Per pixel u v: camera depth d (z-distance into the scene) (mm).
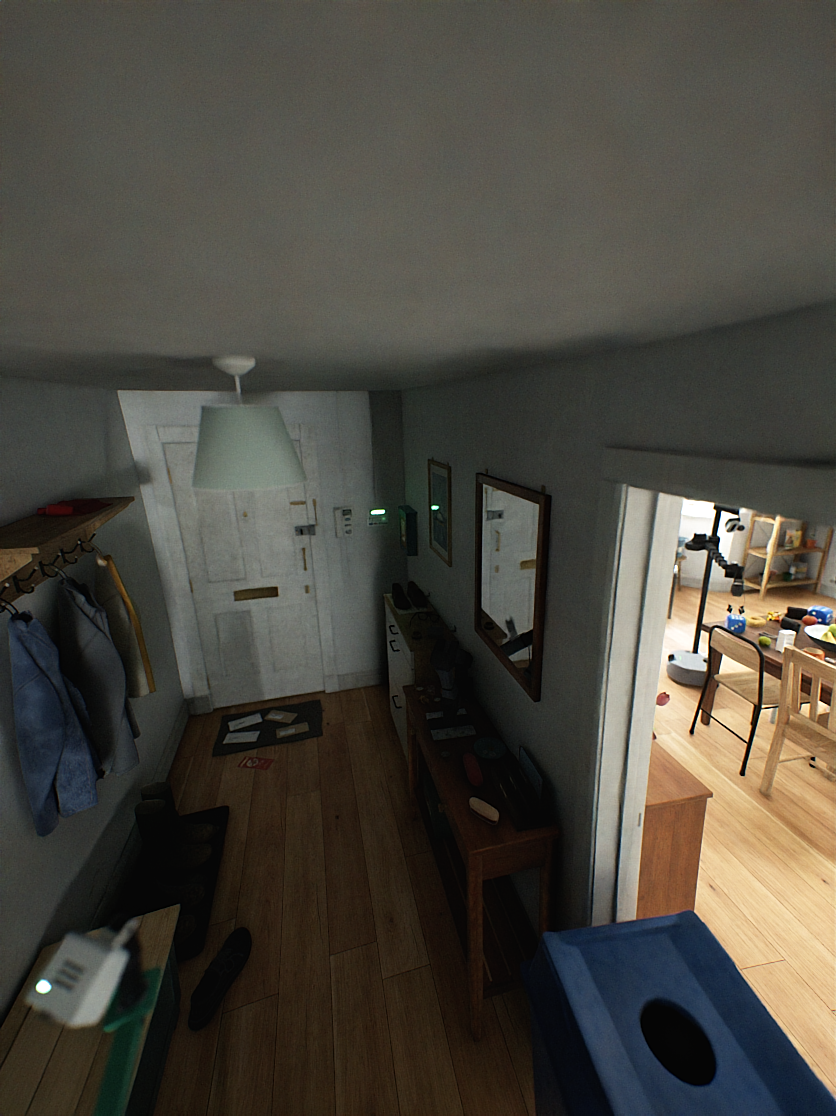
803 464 793
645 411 1112
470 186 273
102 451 2735
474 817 1751
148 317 640
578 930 1383
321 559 3682
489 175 262
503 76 191
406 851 2603
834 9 184
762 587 5592
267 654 3822
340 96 198
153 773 3010
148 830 2467
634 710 1389
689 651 4220
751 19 181
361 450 3533
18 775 1770
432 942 2195
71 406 2449
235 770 3213
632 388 1147
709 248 421
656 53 188
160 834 2494
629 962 1336
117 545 2774
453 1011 1977
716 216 349
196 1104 1805
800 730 2784
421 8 162
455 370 1656
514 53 181
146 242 360
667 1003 1274
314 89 195
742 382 884
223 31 171
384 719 3660
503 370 1752
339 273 431
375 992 2038
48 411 2226
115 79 195
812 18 185
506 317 672
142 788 2582
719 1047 1198
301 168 251
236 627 3705
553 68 189
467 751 2071
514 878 2253
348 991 2045
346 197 282
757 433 865
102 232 345
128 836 2611
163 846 2519
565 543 1492
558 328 798
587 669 1413
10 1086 1517
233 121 215
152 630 3196
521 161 251
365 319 650
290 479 1134
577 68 191
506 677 2072
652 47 185
